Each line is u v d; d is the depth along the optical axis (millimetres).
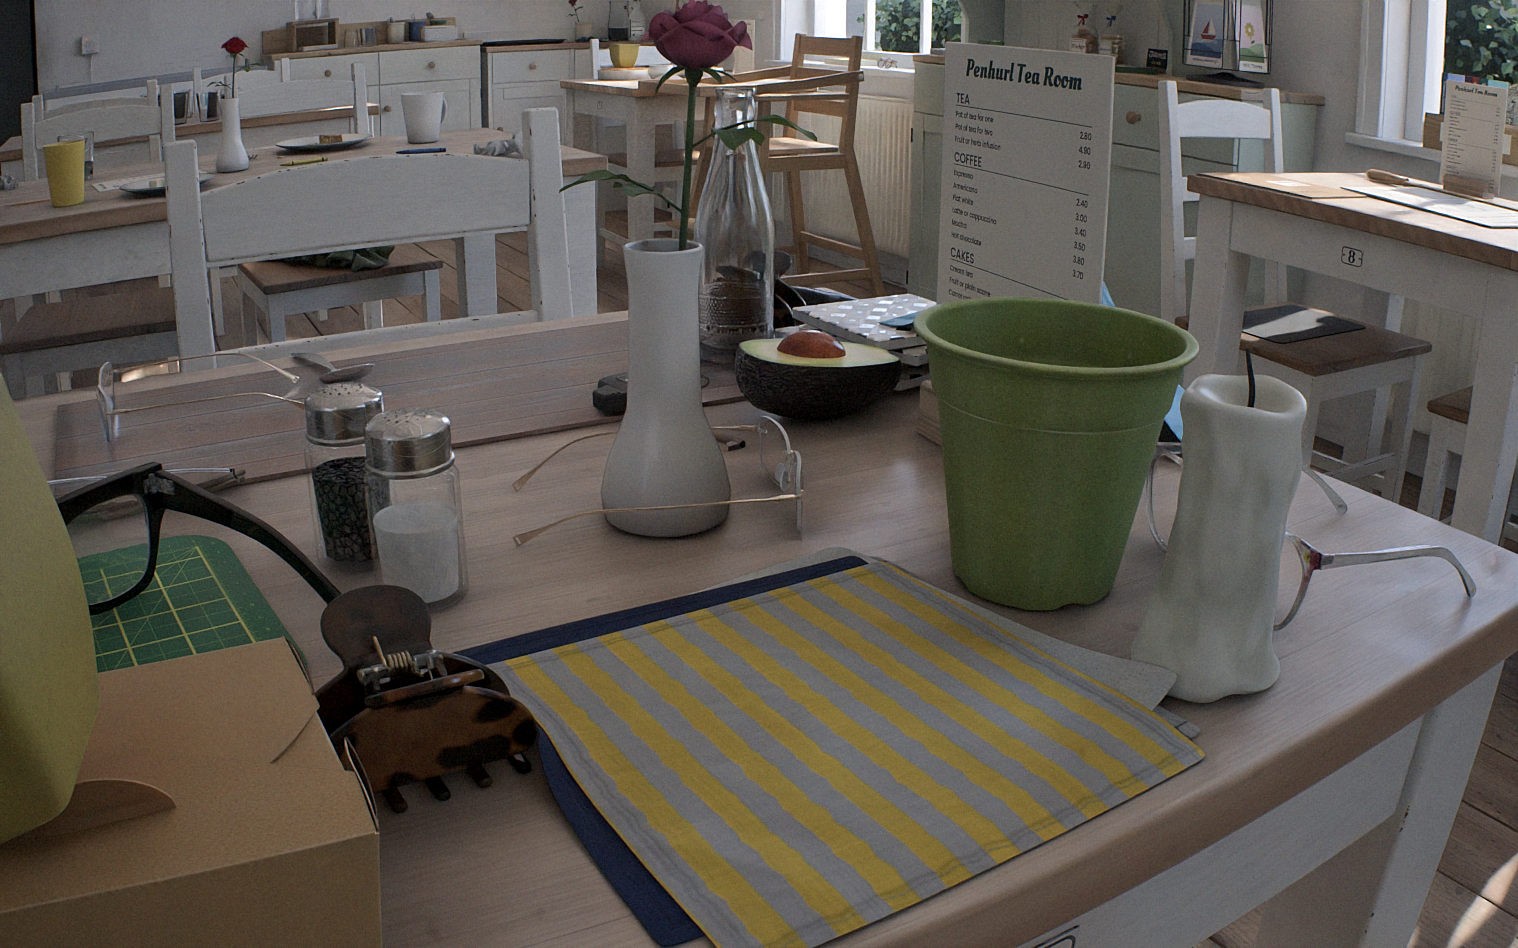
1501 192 2451
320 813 262
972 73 661
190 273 988
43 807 219
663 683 444
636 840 358
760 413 754
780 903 330
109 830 248
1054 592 502
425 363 842
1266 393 426
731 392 783
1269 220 1930
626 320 957
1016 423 470
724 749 404
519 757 398
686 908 330
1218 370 2096
